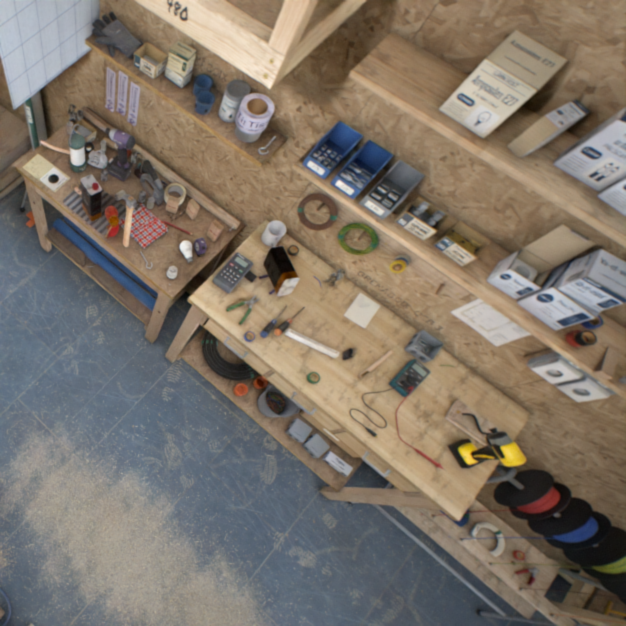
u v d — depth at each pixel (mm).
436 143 1172
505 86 875
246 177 1758
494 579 1973
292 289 1659
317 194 1530
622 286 1017
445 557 2224
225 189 1898
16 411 2480
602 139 857
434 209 1231
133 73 1586
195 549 2252
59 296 2689
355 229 1538
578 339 1134
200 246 1852
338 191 1306
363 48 1134
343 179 1270
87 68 1978
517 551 1992
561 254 1113
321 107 1328
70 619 2165
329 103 1301
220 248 1923
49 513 2314
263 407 2170
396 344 1664
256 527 2279
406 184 1283
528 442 1698
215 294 1737
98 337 2606
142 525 2290
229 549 2250
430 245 1248
